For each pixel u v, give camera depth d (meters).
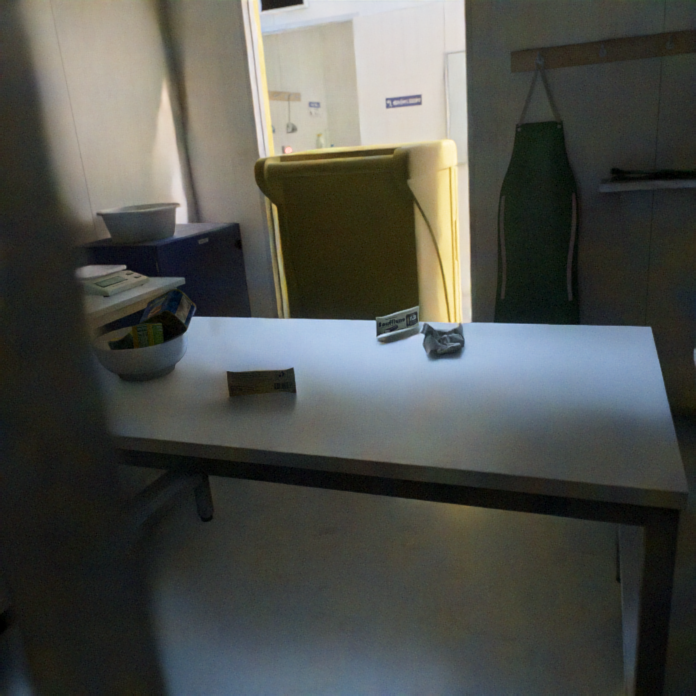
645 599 1.094
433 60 4.094
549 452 1.156
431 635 1.858
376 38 4.217
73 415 0.176
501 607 1.944
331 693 1.692
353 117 7.046
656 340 3.007
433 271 3.323
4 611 2.013
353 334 1.939
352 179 3.141
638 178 2.675
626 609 1.586
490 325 1.916
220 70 3.380
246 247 3.655
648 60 2.677
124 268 2.535
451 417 1.328
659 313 2.966
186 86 3.479
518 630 1.851
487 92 2.940
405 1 4.159
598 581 2.019
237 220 3.622
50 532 0.173
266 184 3.201
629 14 2.651
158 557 2.319
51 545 0.175
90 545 0.184
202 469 1.339
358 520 2.443
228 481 2.806
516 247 3.033
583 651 1.759
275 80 6.075
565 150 2.859
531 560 2.141
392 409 1.390
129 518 0.198
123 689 0.199
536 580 2.046
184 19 3.365
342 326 2.030
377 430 1.297
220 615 2.007
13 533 0.179
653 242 2.883
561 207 2.913
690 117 2.685
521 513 2.403
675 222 2.826
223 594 2.100
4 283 0.154
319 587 2.096
